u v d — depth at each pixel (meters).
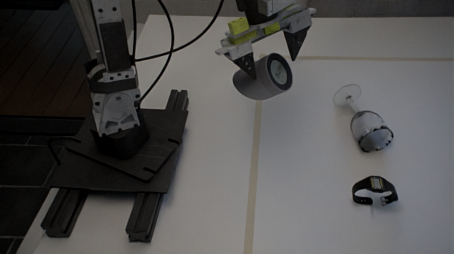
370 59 1.084
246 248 0.716
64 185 0.774
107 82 0.678
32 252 0.736
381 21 1.209
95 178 0.782
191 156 0.871
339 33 1.178
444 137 0.882
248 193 0.797
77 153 0.823
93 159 0.807
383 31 1.172
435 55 1.082
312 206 0.771
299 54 1.116
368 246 0.712
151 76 1.074
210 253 0.713
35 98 2.429
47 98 2.426
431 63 1.060
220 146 0.888
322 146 0.877
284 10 0.725
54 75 2.579
